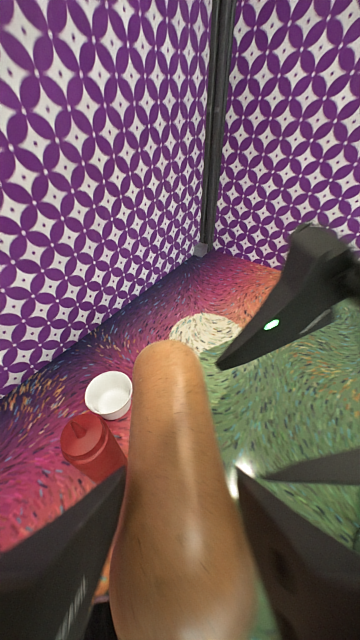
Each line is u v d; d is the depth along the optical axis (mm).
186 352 143
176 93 524
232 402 469
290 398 473
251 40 526
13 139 331
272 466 389
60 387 499
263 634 269
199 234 864
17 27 290
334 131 531
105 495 82
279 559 65
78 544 65
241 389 489
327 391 483
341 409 456
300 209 660
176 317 646
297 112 549
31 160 358
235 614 73
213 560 77
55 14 313
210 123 636
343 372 514
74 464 255
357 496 359
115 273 600
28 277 427
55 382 507
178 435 108
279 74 530
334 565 54
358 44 444
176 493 91
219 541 81
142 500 93
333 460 82
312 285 120
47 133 361
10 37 289
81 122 393
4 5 275
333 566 53
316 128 545
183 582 73
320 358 542
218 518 87
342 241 113
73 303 532
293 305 124
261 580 76
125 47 400
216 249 907
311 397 474
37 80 326
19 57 303
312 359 540
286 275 126
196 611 70
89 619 266
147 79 455
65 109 367
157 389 124
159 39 442
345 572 52
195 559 76
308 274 114
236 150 670
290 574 61
